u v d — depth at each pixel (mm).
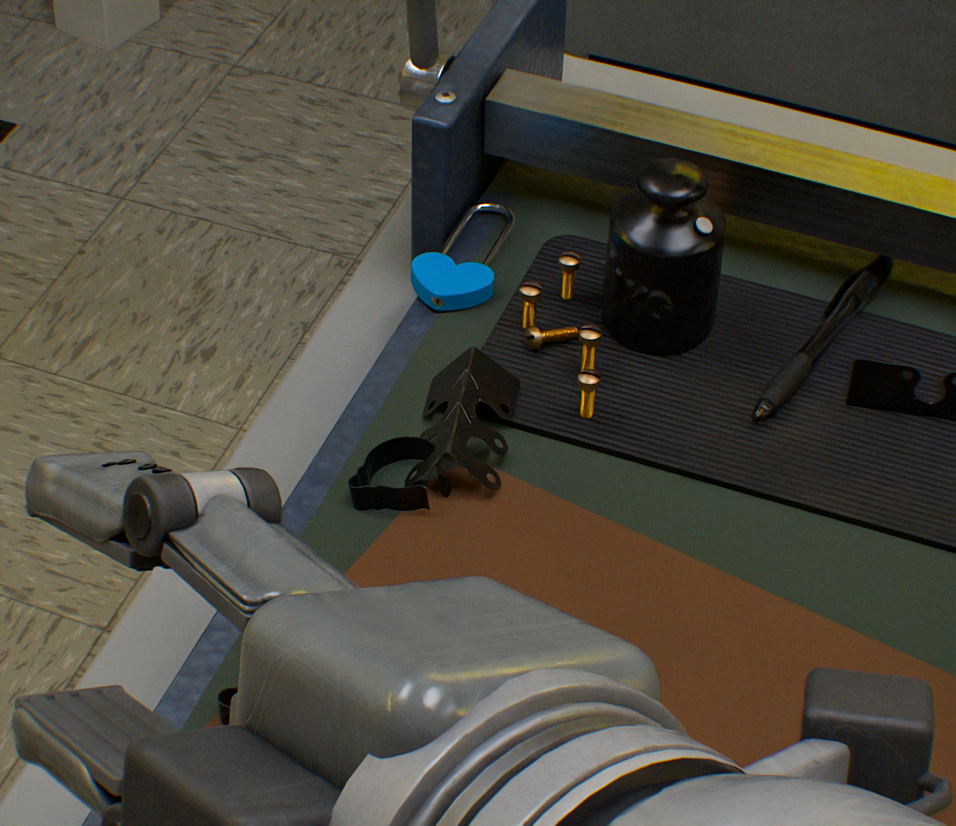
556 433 934
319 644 318
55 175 2579
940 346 980
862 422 942
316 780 311
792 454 927
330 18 2834
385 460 922
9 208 2532
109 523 392
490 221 1046
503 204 1056
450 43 2795
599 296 1000
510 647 319
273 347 2360
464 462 897
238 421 2274
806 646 848
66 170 2586
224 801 300
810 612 862
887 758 372
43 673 2020
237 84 2721
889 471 920
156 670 880
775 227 1047
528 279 1008
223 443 2250
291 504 906
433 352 976
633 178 1020
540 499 905
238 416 2280
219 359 2344
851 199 979
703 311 960
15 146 2621
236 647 848
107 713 426
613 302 965
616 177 1023
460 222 1035
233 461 969
